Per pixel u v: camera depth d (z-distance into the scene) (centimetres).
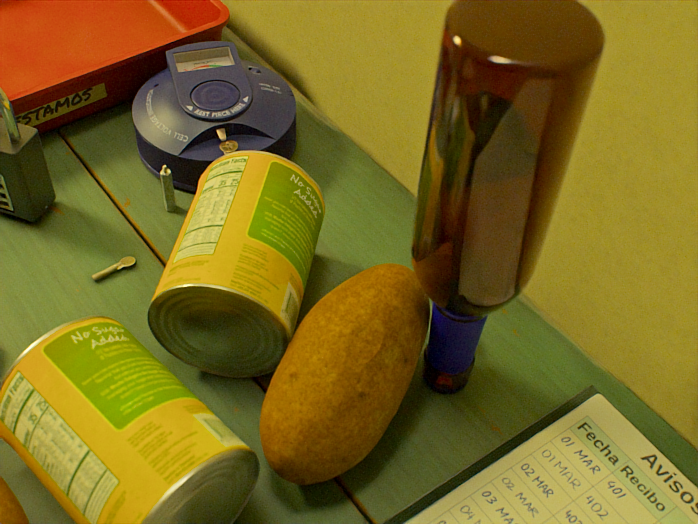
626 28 39.8
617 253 46.6
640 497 42.9
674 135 40.2
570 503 42.6
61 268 52.8
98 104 61.7
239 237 44.7
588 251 48.4
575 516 42.1
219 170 48.9
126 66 60.7
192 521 38.3
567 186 47.5
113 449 36.5
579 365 49.4
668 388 47.9
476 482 43.1
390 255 54.5
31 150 51.9
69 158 59.4
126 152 60.0
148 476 35.6
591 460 44.2
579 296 50.7
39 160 53.0
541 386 48.4
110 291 51.8
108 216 55.9
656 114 40.5
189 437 37.0
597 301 49.6
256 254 44.4
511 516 42.0
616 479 43.5
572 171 46.7
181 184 57.2
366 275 44.5
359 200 57.7
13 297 51.2
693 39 37.2
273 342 45.0
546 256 51.6
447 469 44.7
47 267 52.8
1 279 52.1
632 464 44.1
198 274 43.1
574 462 44.1
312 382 40.7
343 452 40.8
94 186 57.7
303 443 40.1
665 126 40.4
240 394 47.3
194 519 38.3
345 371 40.9
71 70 65.6
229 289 42.4
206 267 43.3
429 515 41.9
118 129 61.6
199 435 37.3
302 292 47.0
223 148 55.3
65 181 57.9
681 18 37.2
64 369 38.8
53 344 39.7
